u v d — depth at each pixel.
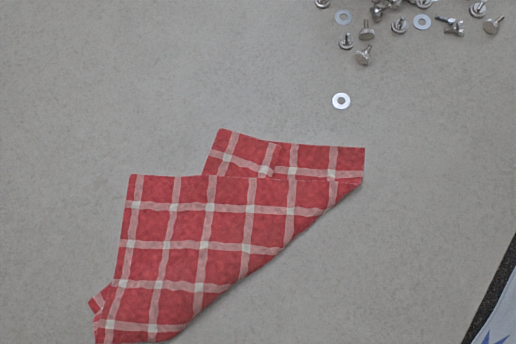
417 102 0.634
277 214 0.591
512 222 0.591
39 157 0.639
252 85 0.650
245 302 0.583
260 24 0.671
